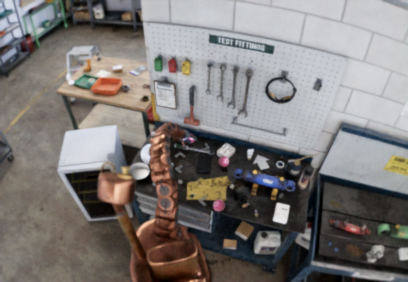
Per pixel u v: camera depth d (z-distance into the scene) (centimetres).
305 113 178.8
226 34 157.2
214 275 231.3
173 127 171.6
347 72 150.1
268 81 171.2
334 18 130.7
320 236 169.8
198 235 237.9
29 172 302.5
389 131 166.3
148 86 276.7
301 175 184.9
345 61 143.7
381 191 197.6
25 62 497.1
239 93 184.8
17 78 454.2
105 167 207.8
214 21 155.6
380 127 167.1
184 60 179.3
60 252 237.0
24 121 367.4
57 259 231.5
